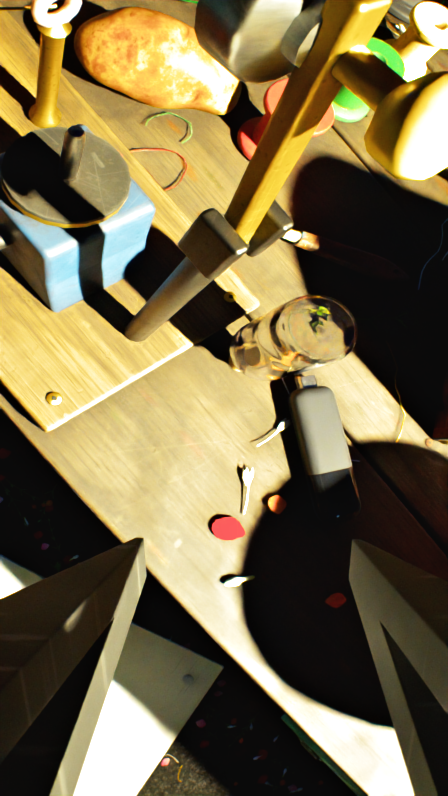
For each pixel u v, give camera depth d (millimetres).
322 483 331
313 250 367
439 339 401
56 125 318
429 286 407
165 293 225
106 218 239
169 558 310
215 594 314
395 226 408
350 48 96
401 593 77
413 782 71
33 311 294
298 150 128
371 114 423
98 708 81
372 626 90
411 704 74
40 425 286
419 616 70
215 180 366
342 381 368
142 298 315
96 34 310
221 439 333
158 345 313
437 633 65
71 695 76
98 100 351
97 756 892
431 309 404
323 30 94
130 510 308
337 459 337
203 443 329
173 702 949
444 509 375
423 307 402
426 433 381
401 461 371
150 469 316
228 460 332
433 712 73
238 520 327
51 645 66
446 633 65
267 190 140
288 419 350
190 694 961
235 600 317
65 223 229
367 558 93
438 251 415
